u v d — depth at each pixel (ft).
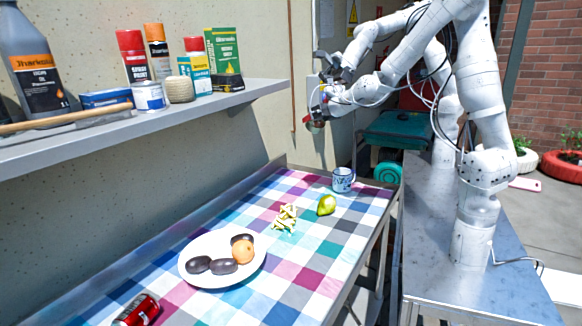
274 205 4.027
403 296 2.438
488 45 2.341
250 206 4.033
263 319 2.424
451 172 4.419
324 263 2.976
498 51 11.155
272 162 4.943
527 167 10.429
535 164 10.557
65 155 1.849
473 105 2.359
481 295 2.397
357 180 4.586
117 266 2.880
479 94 2.297
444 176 4.313
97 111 2.134
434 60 4.202
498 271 2.620
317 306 2.514
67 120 2.010
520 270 2.618
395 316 5.127
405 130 6.819
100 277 2.753
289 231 3.478
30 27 1.991
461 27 2.513
